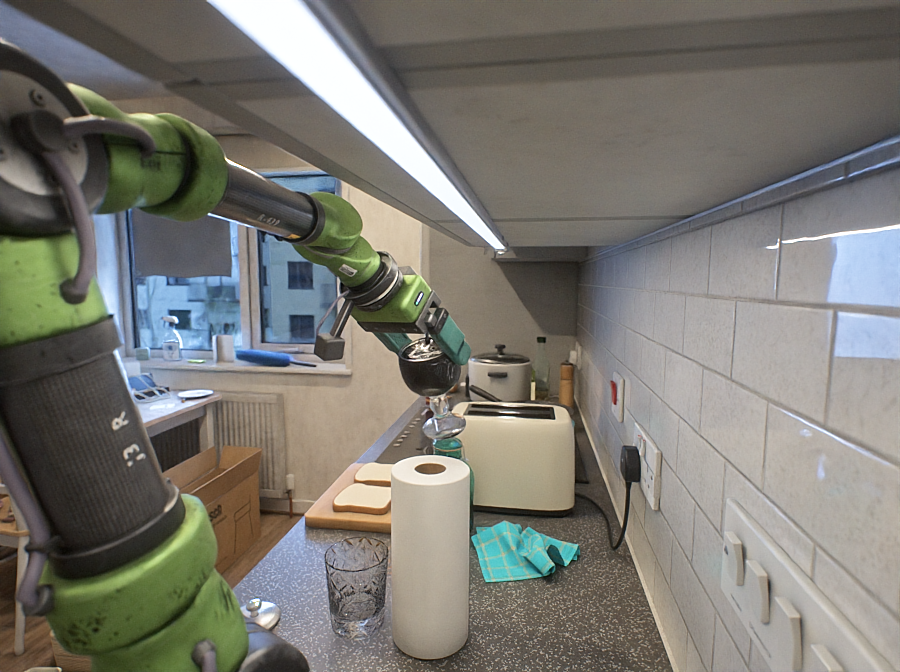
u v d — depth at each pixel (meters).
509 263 2.005
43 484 0.216
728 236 0.469
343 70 0.148
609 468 1.122
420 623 0.610
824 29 0.148
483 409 1.064
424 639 0.611
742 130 0.247
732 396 0.452
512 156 0.300
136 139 0.246
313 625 0.676
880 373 0.262
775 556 0.350
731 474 0.450
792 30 0.148
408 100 0.198
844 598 0.288
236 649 0.265
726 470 0.462
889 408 0.255
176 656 0.245
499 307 2.030
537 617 0.693
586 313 1.653
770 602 0.355
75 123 0.199
